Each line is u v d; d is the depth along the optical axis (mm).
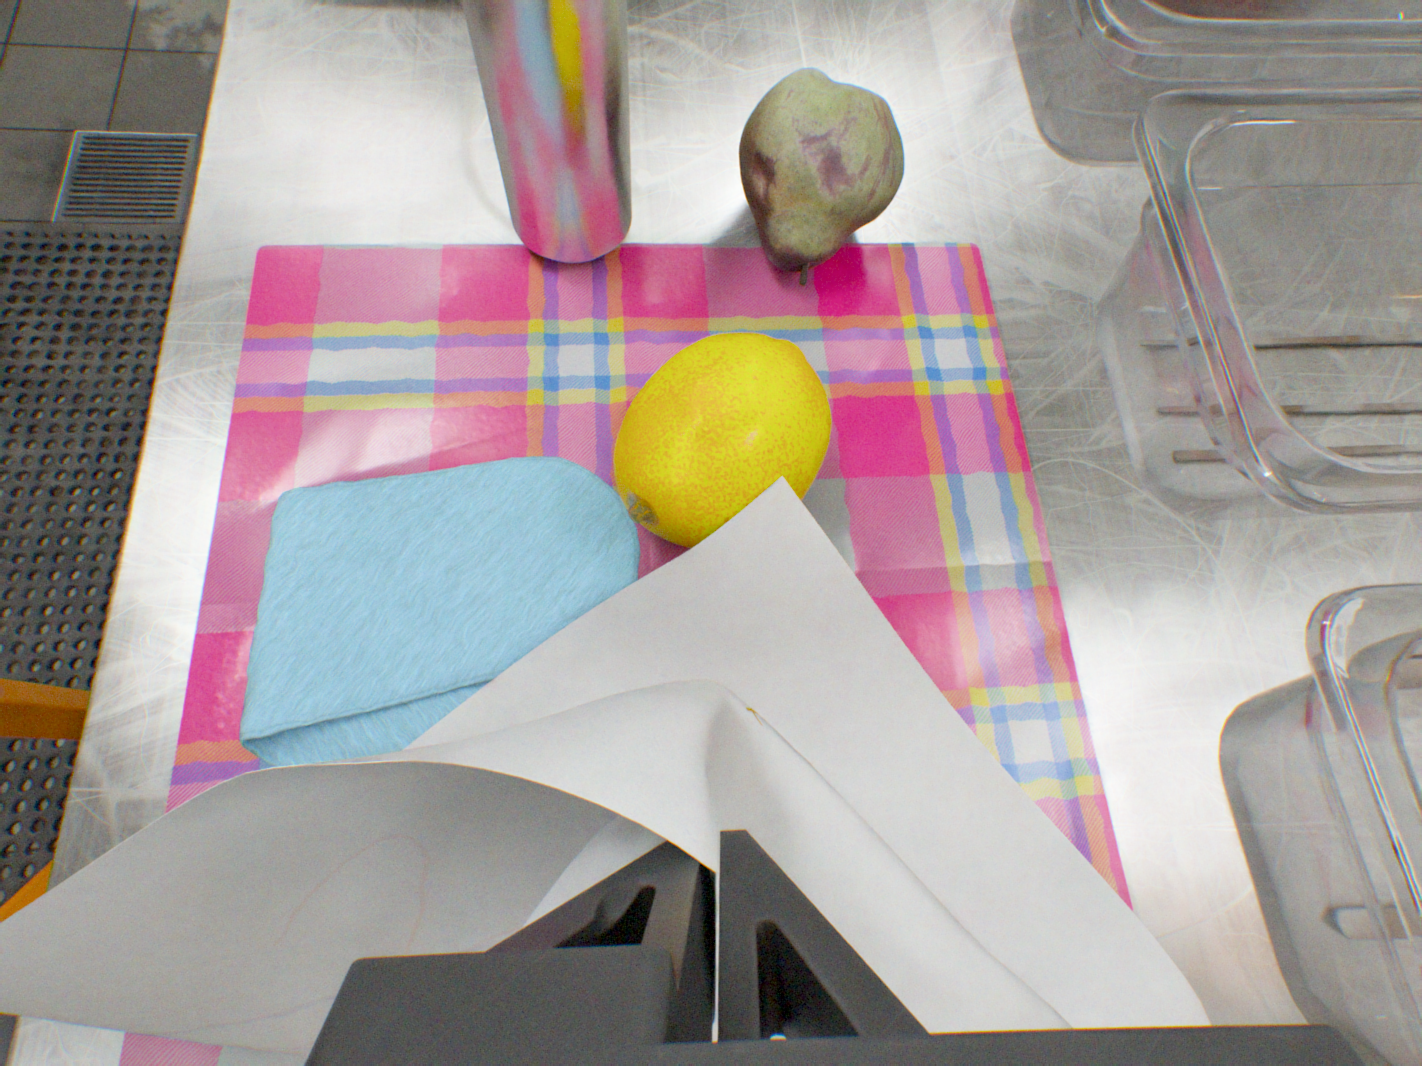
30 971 162
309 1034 200
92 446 1168
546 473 322
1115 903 284
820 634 289
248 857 159
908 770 293
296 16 402
